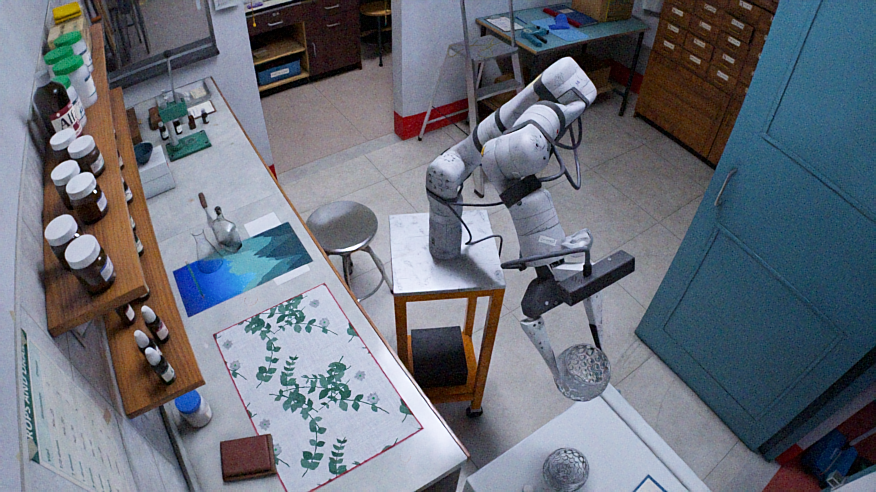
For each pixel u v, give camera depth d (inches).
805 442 67.26
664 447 41.63
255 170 70.52
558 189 122.67
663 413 81.97
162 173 64.82
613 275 27.18
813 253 55.10
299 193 118.45
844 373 57.38
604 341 92.54
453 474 44.60
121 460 25.21
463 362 74.46
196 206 64.97
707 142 128.63
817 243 54.10
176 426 42.94
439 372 73.15
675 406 82.86
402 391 47.93
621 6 124.45
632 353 90.72
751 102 55.45
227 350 49.89
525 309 31.26
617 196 121.93
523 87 113.22
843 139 46.21
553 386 85.86
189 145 73.71
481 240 60.33
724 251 68.53
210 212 64.22
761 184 58.91
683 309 80.15
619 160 132.54
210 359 49.04
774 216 58.82
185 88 87.15
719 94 118.80
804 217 54.68
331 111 143.97
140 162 63.04
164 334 34.41
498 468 40.53
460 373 73.54
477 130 45.41
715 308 73.82
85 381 25.61
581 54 146.13
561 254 26.25
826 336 56.67
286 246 60.36
